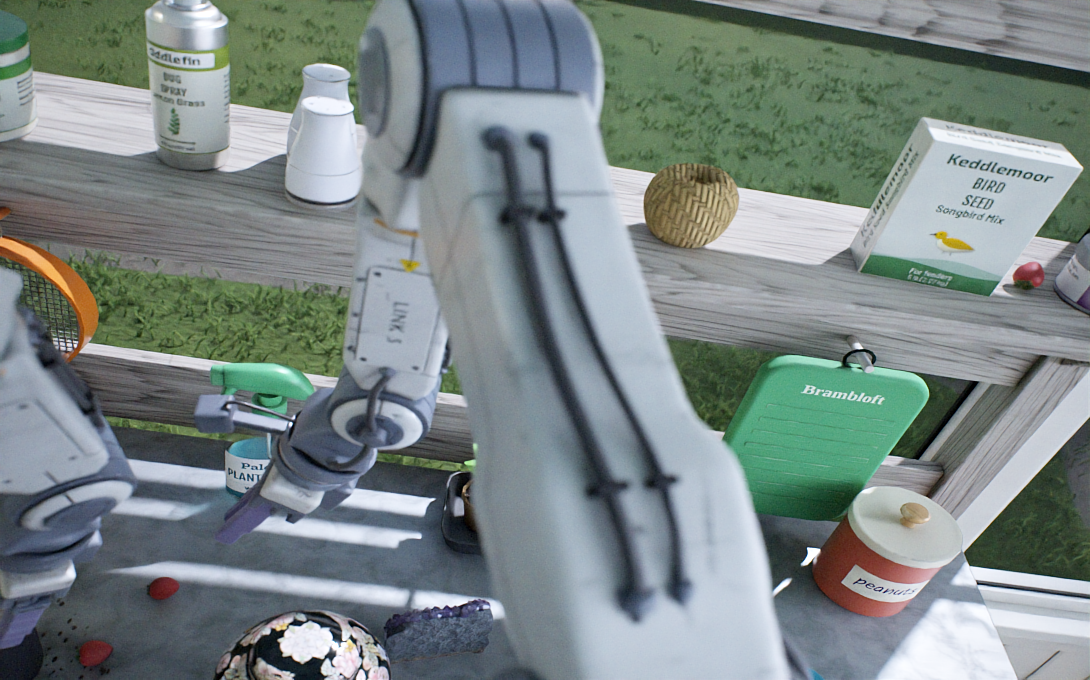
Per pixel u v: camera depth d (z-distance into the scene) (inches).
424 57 14.20
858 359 35.51
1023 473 46.03
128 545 36.34
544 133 14.07
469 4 14.60
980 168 27.15
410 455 42.99
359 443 24.60
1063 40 28.37
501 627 36.20
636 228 30.00
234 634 33.93
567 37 14.92
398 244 19.51
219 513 38.43
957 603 41.46
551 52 14.77
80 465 19.42
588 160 14.42
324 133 25.84
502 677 12.58
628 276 13.71
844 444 38.59
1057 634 55.00
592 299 13.33
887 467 42.40
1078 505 102.02
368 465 26.09
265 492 26.26
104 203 26.58
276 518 38.73
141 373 39.86
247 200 27.18
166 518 37.74
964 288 30.09
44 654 32.03
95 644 31.68
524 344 12.64
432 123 14.45
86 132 28.91
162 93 26.21
